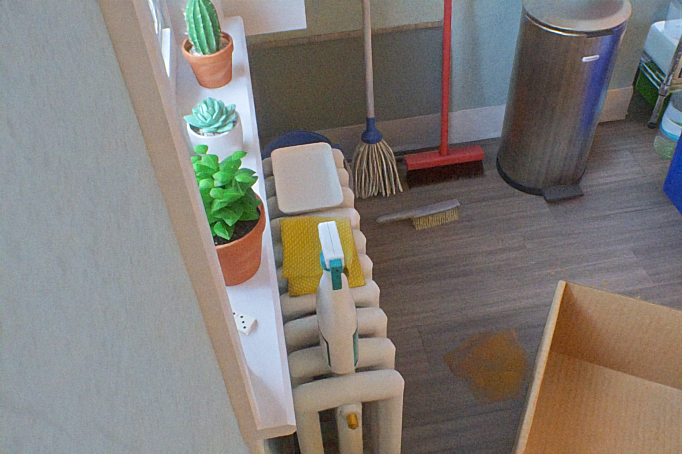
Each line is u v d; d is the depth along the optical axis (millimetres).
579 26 1775
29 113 228
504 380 1737
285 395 752
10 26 223
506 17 2114
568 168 2138
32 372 198
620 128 2447
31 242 212
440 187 2268
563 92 1920
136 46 380
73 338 238
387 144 2389
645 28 2235
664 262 1992
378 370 1059
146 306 360
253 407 692
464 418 1668
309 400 1025
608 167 2300
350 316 965
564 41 1809
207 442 491
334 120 2289
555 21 1796
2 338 181
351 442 1137
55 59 267
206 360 549
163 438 353
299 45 2051
